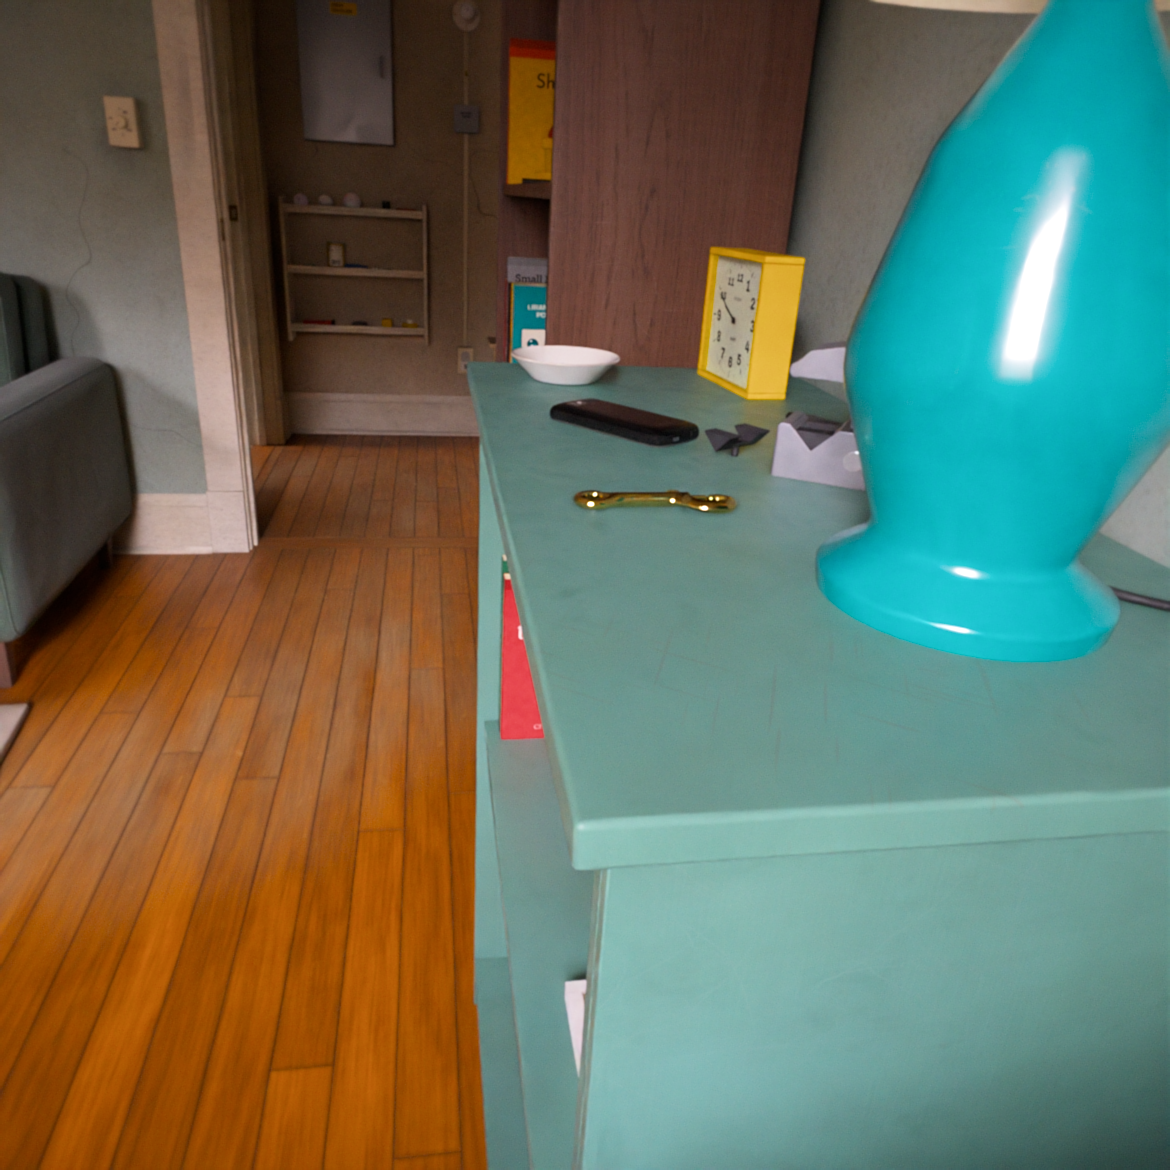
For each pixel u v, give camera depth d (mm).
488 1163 1010
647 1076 333
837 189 974
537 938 797
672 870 295
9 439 1879
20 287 2333
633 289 1019
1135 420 339
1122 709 348
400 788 1773
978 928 329
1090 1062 372
